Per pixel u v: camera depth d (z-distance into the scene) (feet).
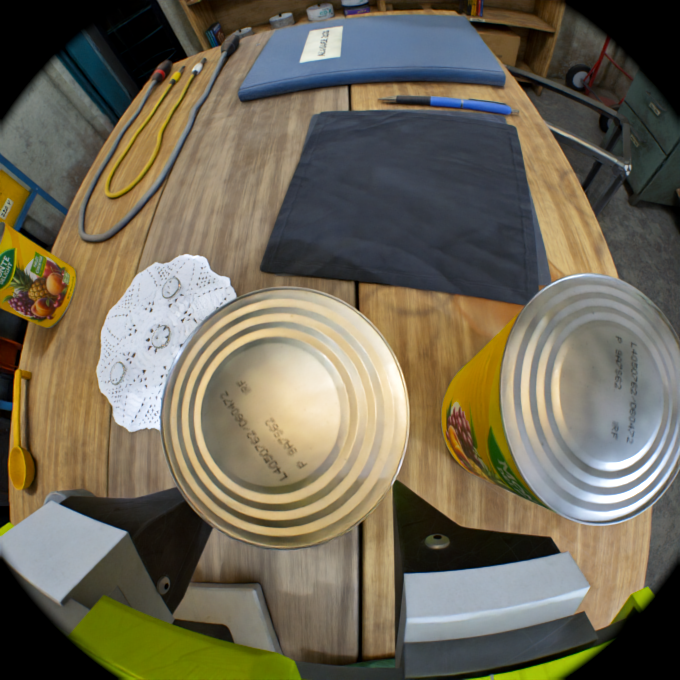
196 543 0.290
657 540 1.952
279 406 0.271
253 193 0.799
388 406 0.258
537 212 0.648
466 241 0.643
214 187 0.840
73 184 4.969
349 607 0.469
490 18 2.912
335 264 0.677
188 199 0.846
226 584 0.502
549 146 0.708
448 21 0.955
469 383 0.372
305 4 3.430
